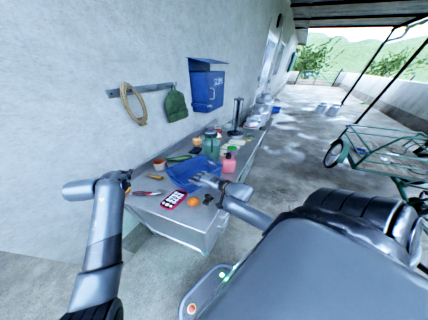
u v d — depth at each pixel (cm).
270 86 453.6
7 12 35.0
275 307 8.0
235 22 130.0
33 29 39.1
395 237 14.0
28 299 96.5
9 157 43.3
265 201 168.6
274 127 372.0
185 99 106.7
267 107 243.9
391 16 328.6
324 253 10.3
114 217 34.8
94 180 38.2
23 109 42.4
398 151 199.0
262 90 361.2
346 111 514.8
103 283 27.3
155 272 109.8
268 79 378.8
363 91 699.1
